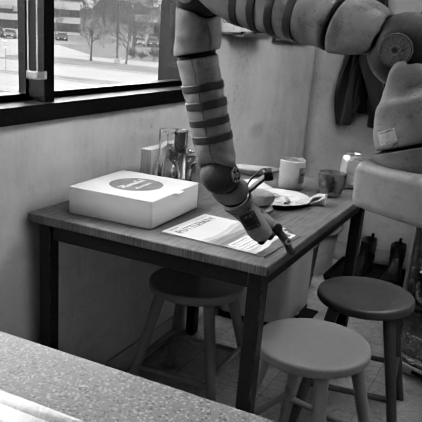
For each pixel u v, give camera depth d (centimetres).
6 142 157.1
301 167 207.3
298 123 339.0
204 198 192.3
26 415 55.4
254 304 146.8
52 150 172.5
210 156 127.6
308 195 204.1
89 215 166.7
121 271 215.3
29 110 160.1
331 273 338.7
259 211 139.1
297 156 348.3
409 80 96.1
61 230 167.6
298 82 326.5
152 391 60.6
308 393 225.7
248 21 111.4
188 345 253.5
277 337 170.6
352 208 197.3
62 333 193.3
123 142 201.0
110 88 200.2
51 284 173.5
